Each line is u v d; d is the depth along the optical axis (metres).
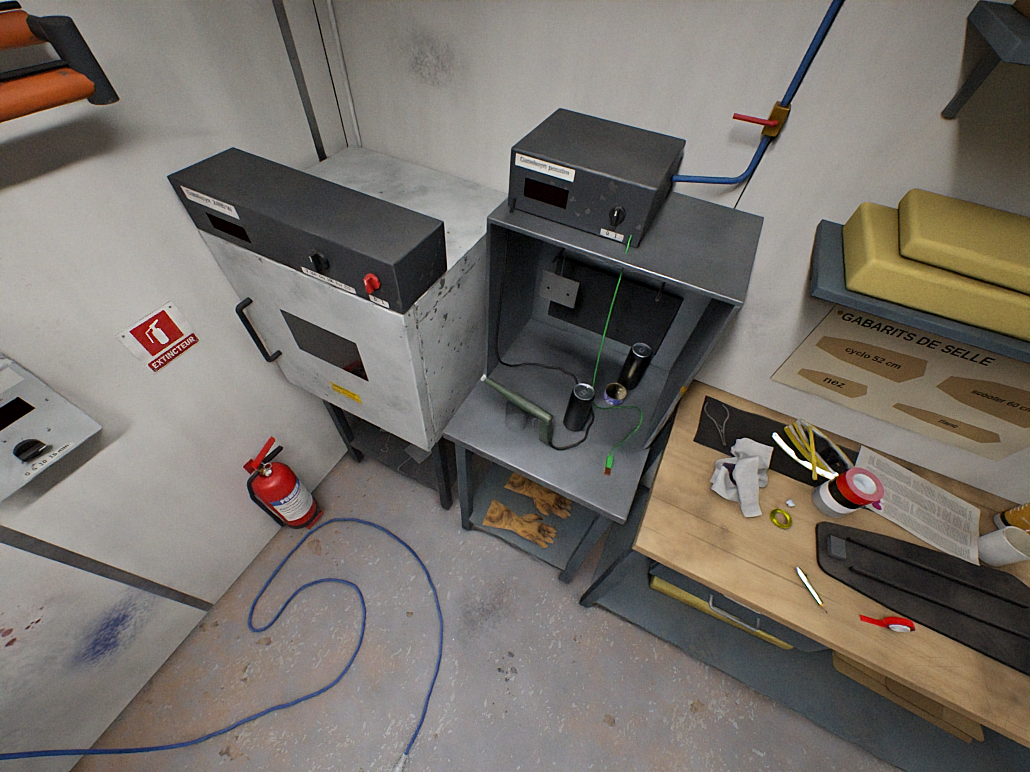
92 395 1.016
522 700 1.590
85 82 0.682
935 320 0.745
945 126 0.761
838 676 1.565
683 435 1.285
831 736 1.584
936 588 1.042
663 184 0.829
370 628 1.702
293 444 1.765
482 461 2.189
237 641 1.650
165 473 1.277
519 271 1.230
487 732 1.527
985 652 0.963
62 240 0.857
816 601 1.012
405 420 1.294
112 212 0.911
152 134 0.920
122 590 1.307
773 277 1.079
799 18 0.749
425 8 1.007
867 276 0.746
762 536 1.106
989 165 0.771
